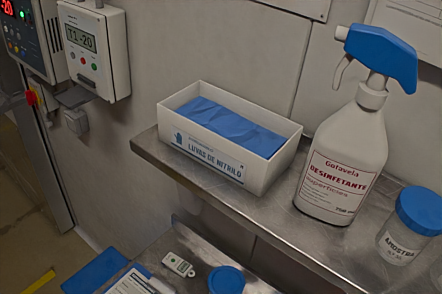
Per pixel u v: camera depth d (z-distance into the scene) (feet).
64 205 6.145
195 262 3.122
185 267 3.007
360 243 1.463
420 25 1.181
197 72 2.218
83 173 4.742
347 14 1.414
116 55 2.497
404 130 1.510
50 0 2.601
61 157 5.085
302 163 1.850
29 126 4.766
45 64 2.920
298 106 1.845
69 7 2.402
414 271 1.355
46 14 2.638
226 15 1.837
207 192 1.642
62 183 5.726
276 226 1.510
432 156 1.473
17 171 6.419
